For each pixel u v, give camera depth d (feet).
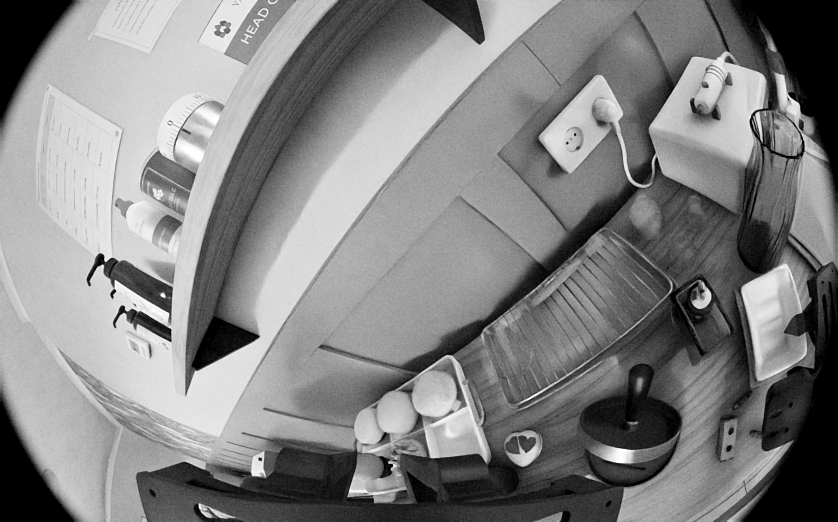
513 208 1.153
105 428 3.716
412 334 1.657
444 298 1.491
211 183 0.448
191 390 1.935
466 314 1.613
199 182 0.439
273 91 0.395
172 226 0.755
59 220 0.632
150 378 1.787
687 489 0.242
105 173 0.662
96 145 0.556
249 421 2.400
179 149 0.421
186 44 0.498
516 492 0.808
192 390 1.935
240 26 0.376
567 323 1.127
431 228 1.196
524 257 1.392
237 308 1.323
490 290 1.511
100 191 0.698
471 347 1.572
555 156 0.981
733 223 0.526
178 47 0.491
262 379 1.770
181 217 0.940
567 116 0.864
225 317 1.355
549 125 0.914
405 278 1.356
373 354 1.742
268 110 0.448
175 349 0.757
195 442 4.562
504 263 1.396
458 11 0.554
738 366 0.346
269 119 0.496
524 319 1.232
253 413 2.230
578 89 0.841
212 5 0.426
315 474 0.220
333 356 1.653
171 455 6.303
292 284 1.276
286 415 2.296
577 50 0.698
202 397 2.037
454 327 1.677
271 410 2.228
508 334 1.390
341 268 1.220
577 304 1.129
